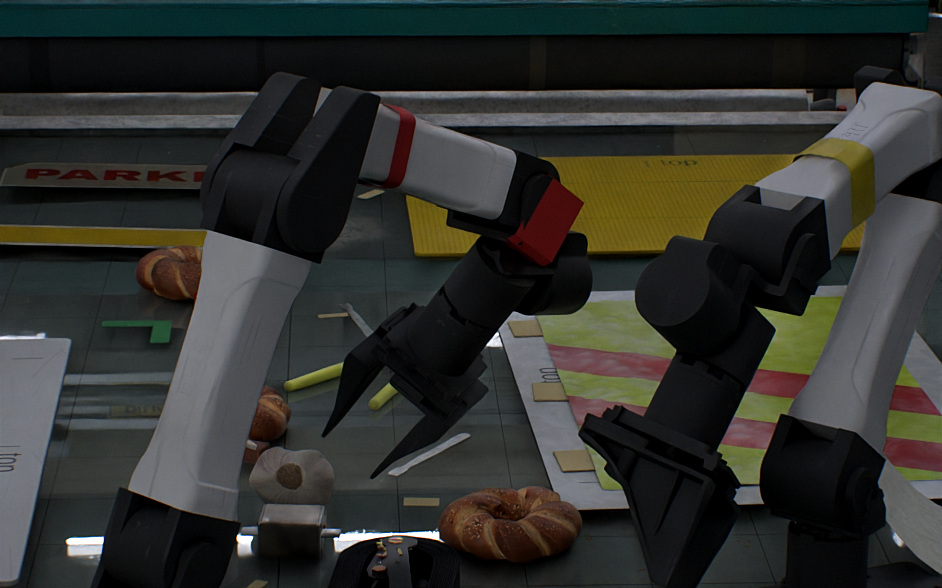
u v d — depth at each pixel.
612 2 3.488
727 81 3.550
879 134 2.094
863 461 2.138
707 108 3.796
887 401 2.169
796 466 2.132
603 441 1.957
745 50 3.527
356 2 3.472
